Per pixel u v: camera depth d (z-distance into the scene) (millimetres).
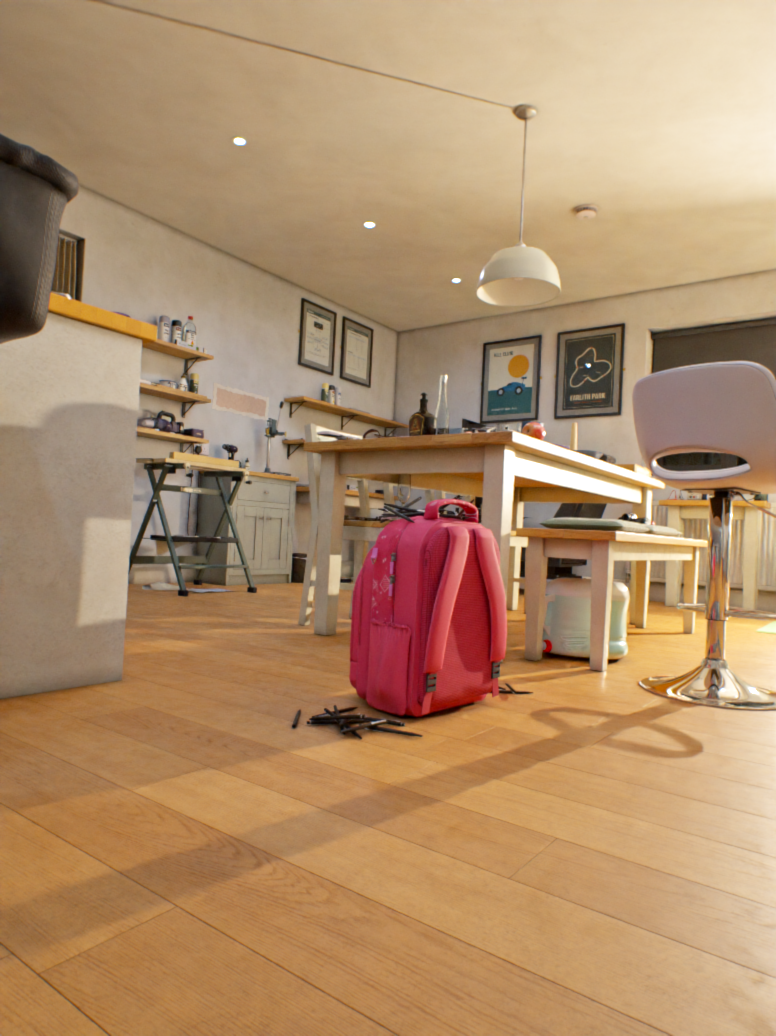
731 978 650
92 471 1663
